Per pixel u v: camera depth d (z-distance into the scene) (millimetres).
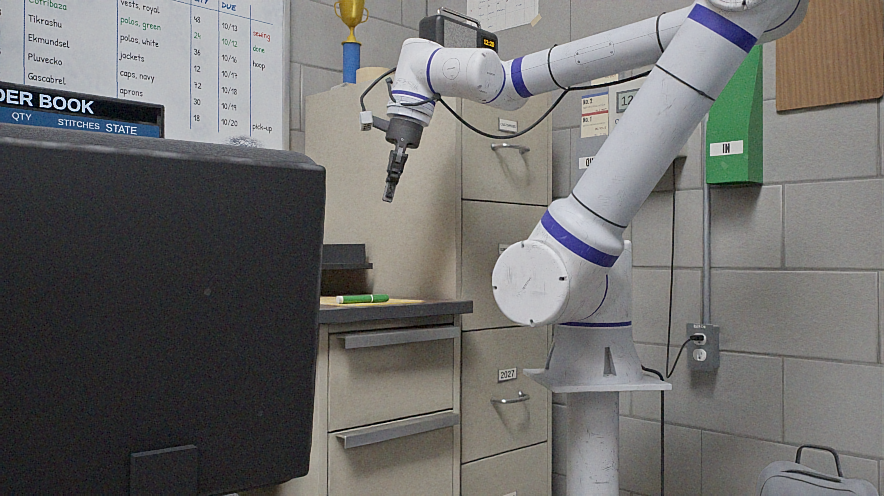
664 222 2025
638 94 1311
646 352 2061
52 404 806
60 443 815
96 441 838
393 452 1648
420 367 1705
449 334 1721
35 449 800
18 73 1762
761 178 1835
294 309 972
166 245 864
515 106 1706
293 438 990
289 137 2291
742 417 1873
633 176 1310
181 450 875
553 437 2276
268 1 2226
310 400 1000
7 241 765
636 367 1545
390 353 1643
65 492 823
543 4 2319
